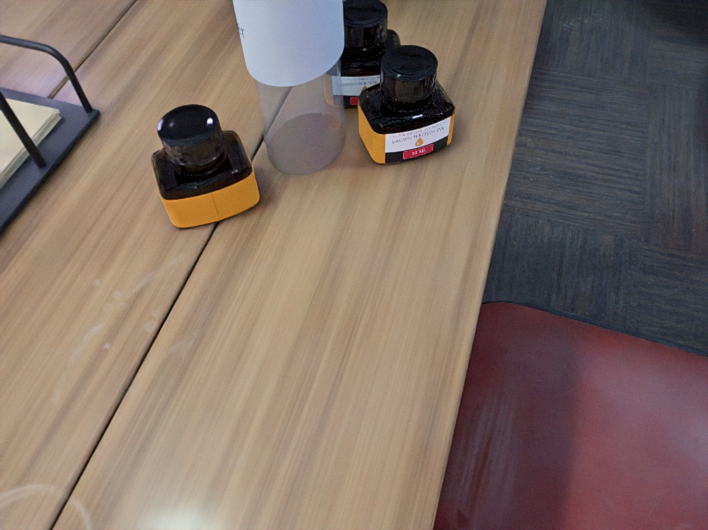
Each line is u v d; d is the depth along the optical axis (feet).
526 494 1.694
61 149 1.263
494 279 4.648
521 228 4.918
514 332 2.020
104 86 1.404
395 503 0.863
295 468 0.896
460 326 1.022
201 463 0.904
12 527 0.860
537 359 1.948
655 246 4.778
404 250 1.114
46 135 1.288
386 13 1.207
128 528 0.855
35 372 0.996
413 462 0.895
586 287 4.583
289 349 1.007
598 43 6.243
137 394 0.969
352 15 1.203
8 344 1.027
